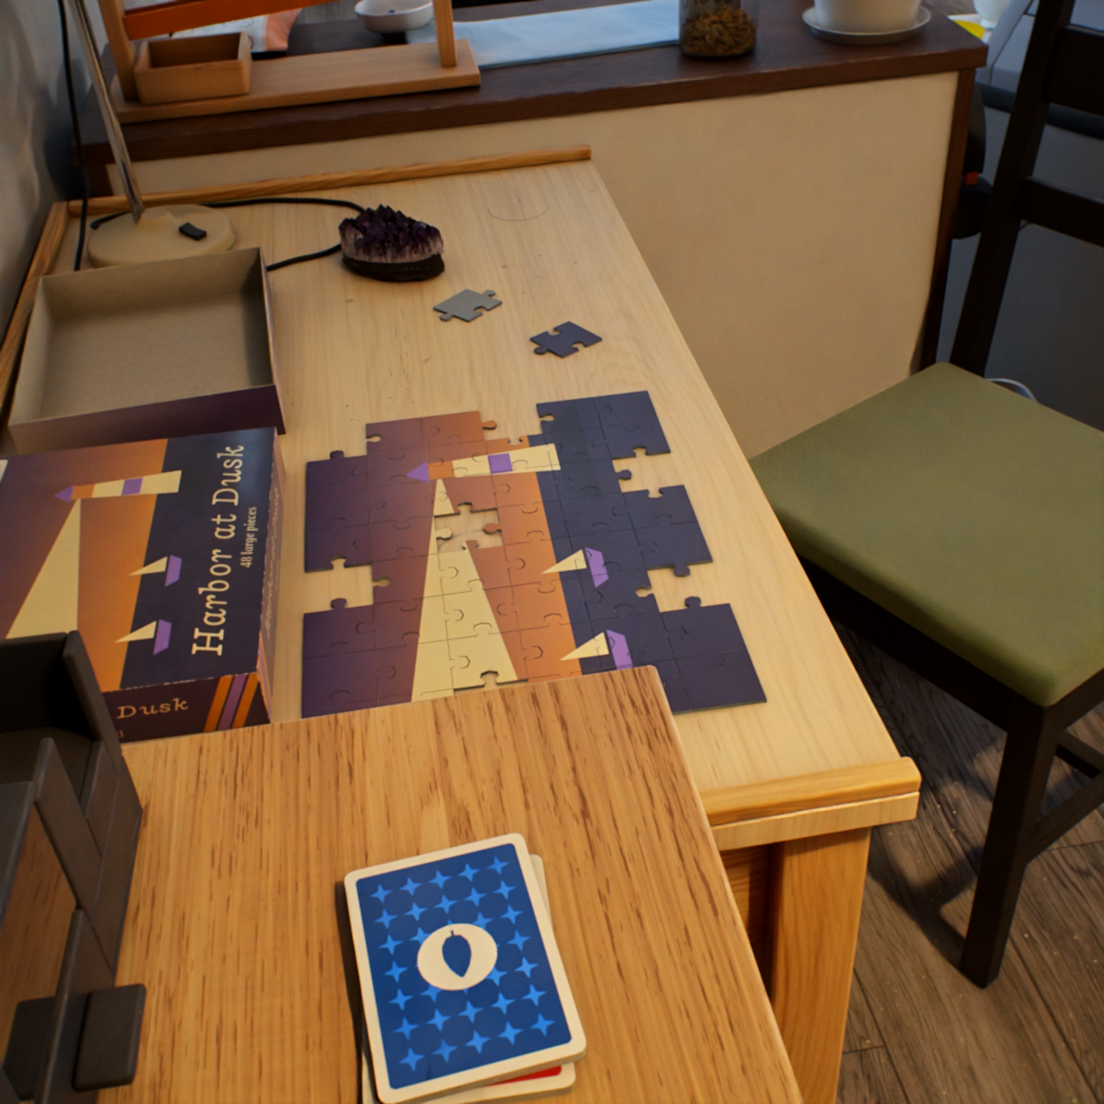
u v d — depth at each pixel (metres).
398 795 0.492
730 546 0.831
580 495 0.880
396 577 0.820
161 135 1.368
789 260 1.580
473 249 1.202
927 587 1.242
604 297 1.112
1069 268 1.872
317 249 1.219
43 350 1.058
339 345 1.069
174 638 0.727
